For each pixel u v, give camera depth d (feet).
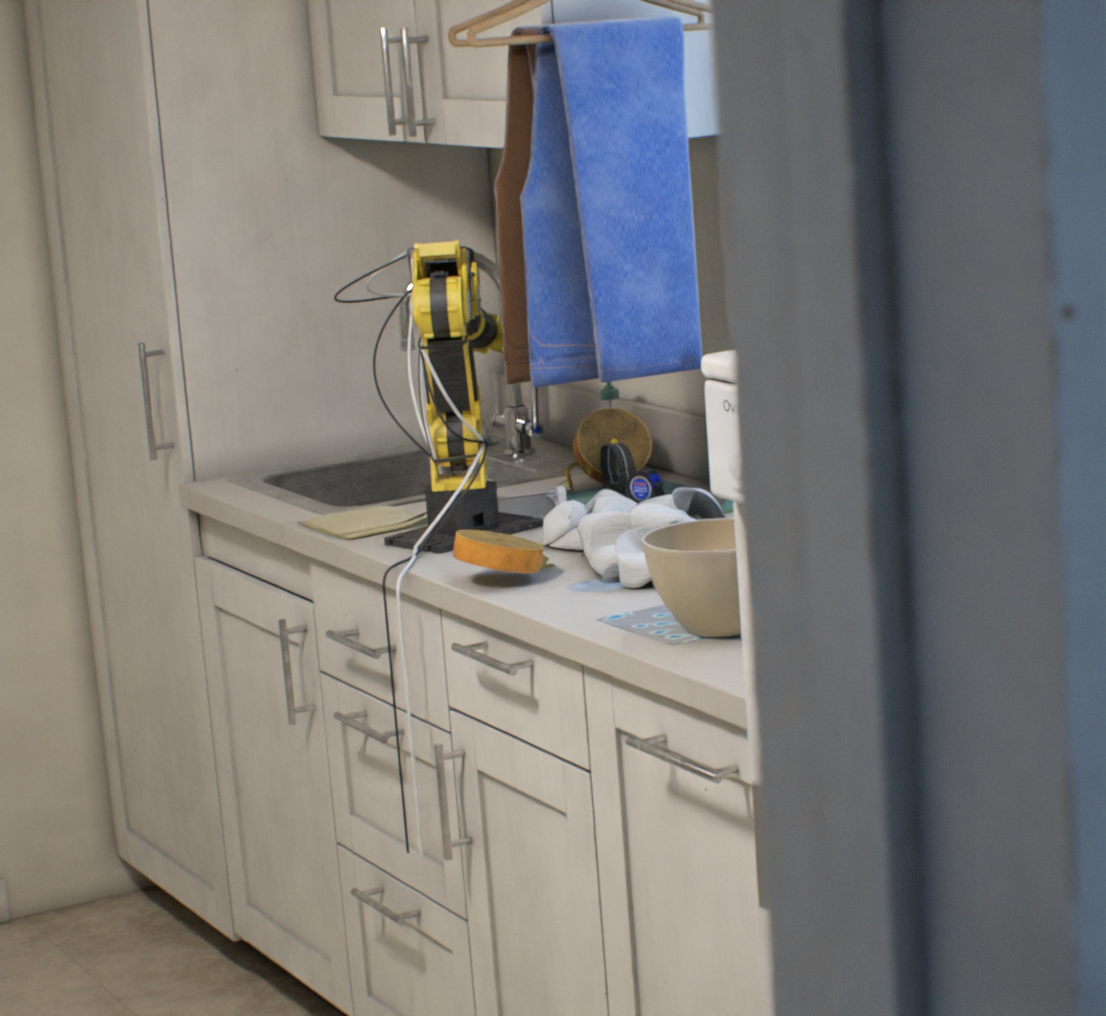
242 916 15.481
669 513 12.112
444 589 12.247
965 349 2.388
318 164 15.205
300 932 14.784
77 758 17.186
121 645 16.653
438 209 15.607
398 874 13.387
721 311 13.777
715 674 10.454
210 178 14.907
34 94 16.316
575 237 12.659
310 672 13.949
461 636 12.289
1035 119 2.249
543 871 12.016
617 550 11.981
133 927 16.829
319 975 14.571
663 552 10.831
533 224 12.546
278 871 14.921
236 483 14.930
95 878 17.367
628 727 11.047
